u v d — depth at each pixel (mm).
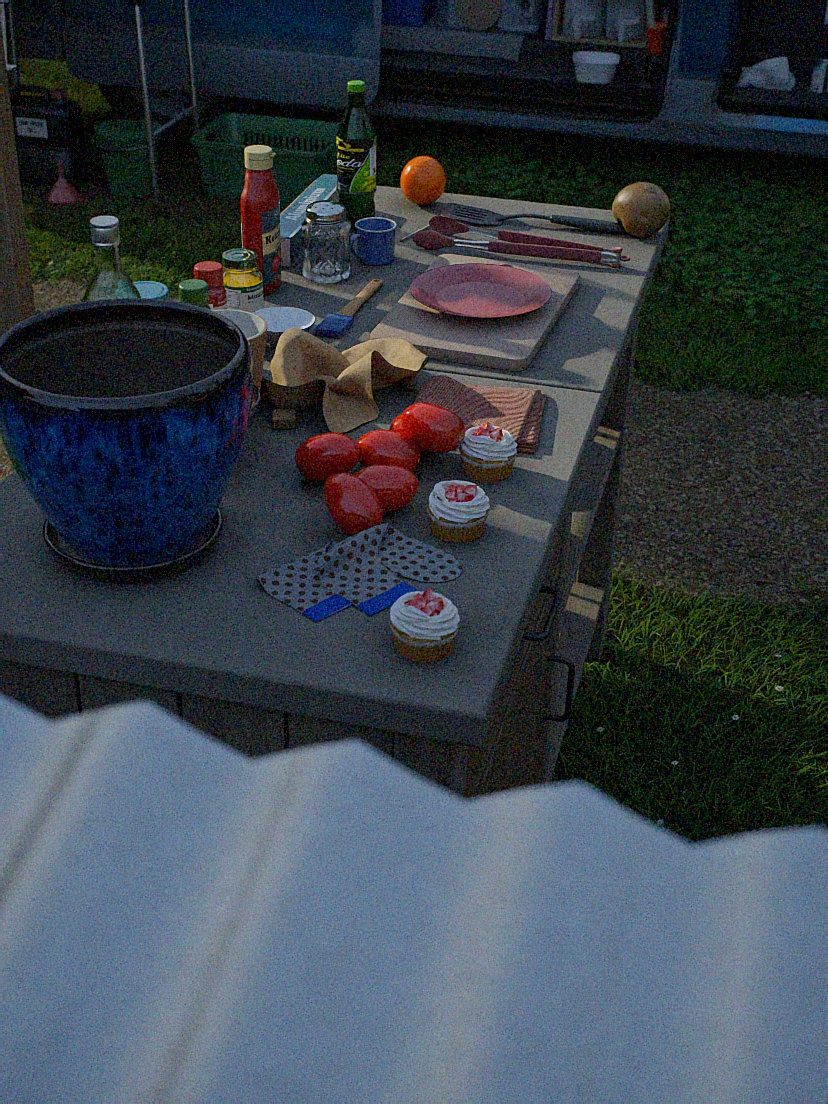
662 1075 436
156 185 4930
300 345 1901
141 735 516
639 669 2885
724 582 3153
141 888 483
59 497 1455
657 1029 447
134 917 476
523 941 454
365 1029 447
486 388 1918
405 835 495
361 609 1499
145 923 476
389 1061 443
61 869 476
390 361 1937
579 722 2742
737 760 2659
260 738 1482
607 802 493
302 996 446
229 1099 419
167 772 512
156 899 482
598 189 5214
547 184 5339
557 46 5159
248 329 1857
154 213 4984
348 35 5065
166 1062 437
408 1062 439
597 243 2401
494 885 475
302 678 1402
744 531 3332
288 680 1401
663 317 4292
